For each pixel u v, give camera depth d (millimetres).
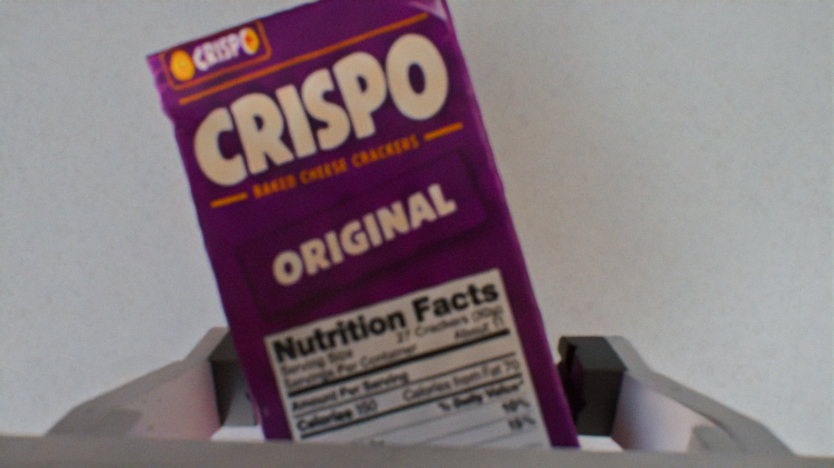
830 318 240
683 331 243
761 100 240
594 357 99
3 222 260
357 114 91
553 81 245
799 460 62
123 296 257
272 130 92
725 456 62
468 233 88
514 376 88
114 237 257
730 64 241
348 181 91
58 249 259
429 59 89
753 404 242
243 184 91
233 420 102
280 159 92
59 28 257
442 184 89
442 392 88
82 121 257
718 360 243
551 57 245
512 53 246
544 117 245
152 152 256
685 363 243
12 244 260
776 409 242
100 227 258
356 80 90
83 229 258
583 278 245
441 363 88
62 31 257
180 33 254
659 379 91
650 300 244
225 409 101
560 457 61
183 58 89
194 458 60
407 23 88
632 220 244
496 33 246
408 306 88
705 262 242
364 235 90
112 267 258
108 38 256
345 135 91
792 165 240
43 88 258
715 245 242
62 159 258
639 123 243
